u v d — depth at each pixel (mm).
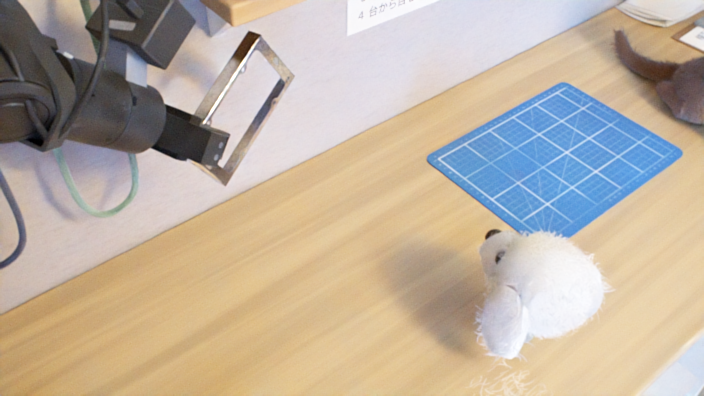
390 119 992
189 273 788
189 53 714
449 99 1026
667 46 1133
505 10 1028
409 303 756
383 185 892
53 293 767
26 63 410
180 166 796
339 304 755
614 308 748
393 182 896
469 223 842
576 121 983
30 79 406
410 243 819
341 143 954
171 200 817
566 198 870
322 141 932
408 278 781
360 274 785
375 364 700
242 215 854
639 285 771
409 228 837
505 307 629
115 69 503
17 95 398
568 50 1123
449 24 962
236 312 748
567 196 872
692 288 767
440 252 809
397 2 865
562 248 632
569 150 937
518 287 627
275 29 769
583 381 684
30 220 706
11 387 681
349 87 904
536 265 621
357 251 811
